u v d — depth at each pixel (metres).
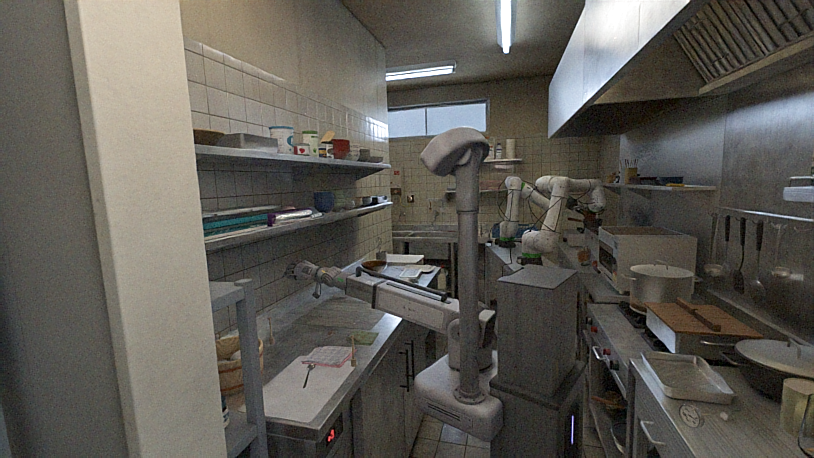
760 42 1.351
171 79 0.505
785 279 1.402
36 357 0.510
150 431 0.476
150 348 0.476
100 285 0.456
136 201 0.457
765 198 1.512
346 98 2.506
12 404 0.540
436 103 4.704
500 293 0.984
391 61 3.644
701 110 2.021
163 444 0.494
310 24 2.048
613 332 1.684
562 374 0.993
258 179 1.625
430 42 3.178
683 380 1.191
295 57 1.904
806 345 1.271
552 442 0.916
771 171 1.478
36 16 0.426
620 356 1.462
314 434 0.953
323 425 0.970
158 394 0.487
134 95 0.455
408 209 5.003
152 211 0.478
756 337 1.266
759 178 1.549
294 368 1.258
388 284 1.326
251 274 1.582
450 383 1.075
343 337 1.505
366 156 2.309
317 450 1.028
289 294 1.861
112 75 0.429
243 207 1.436
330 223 2.286
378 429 1.381
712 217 1.909
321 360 1.289
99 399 0.485
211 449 0.574
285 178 1.822
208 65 1.352
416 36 3.035
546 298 0.905
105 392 0.480
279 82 1.772
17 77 0.447
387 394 1.483
